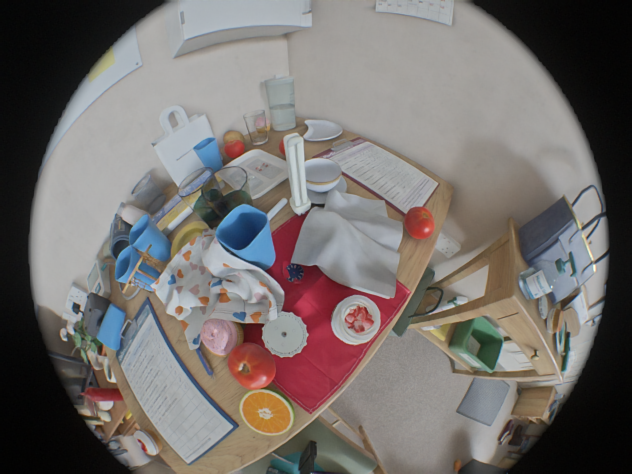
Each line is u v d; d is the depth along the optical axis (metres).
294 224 0.321
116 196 0.262
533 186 0.183
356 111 0.468
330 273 0.255
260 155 0.440
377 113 0.427
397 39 0.178
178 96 0.254
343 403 0.681
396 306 0.247
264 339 0.206
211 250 0.202
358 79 0.360
